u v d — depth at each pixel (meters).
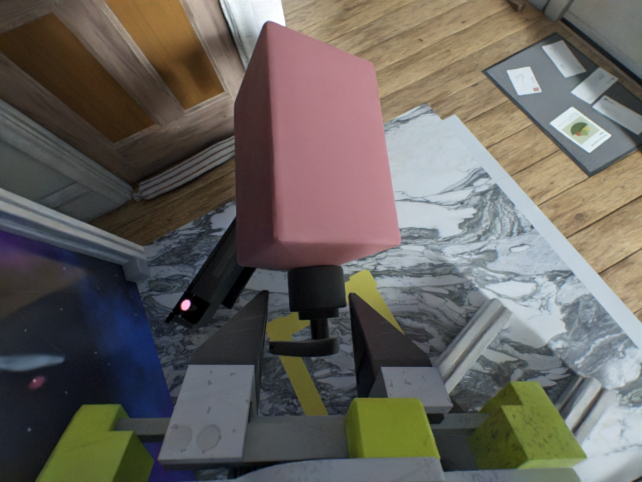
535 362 0.402
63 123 1.033
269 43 0.151
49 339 0.300
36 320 0.297
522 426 0.091
